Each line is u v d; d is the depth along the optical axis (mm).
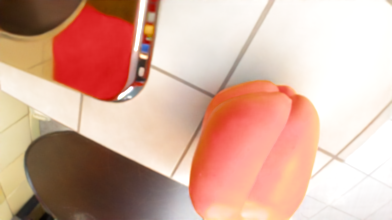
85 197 524
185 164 207
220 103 119
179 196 424
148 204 467
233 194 105
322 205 1342
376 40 114
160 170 220
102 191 486
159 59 156
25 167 524
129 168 416
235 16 129
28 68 58
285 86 117
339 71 130
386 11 104
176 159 206
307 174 95
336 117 146
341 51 124
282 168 91
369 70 124
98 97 57
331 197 1286
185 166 208
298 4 117
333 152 161
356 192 1221
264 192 98
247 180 99
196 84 159
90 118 205
